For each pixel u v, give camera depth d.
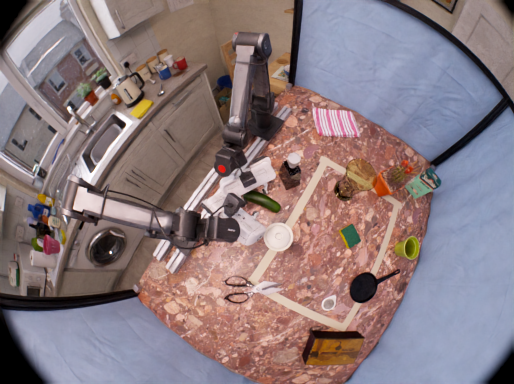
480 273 0.177
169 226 0.324
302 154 0.731
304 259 0.573
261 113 0.646
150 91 1.005
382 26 0.369
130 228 1.252
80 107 0.780
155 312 0.484
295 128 0.785
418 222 0.592
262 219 0.633
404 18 0.281
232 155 0.472
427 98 0.479
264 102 0.595
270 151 0.740
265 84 0.512
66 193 0.186
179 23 1.048
